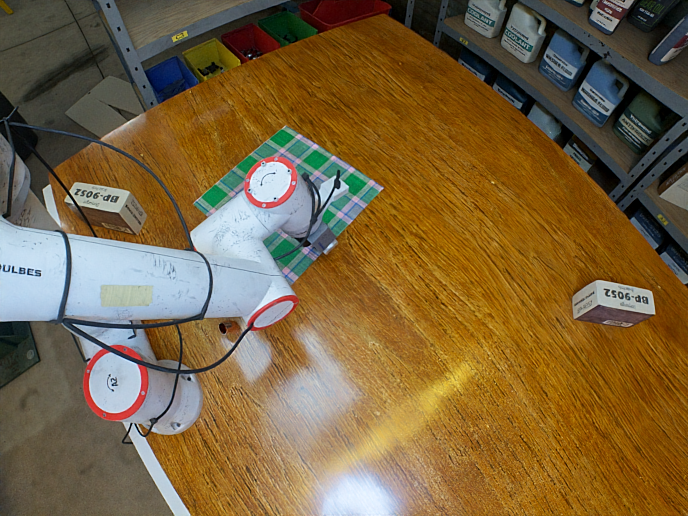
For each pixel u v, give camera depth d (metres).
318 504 0.614
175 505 0.602
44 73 2.273
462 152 0.966
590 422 0.667
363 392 0.707
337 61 1.123
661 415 0.664
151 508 1.160
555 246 0.850
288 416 0.685
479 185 0.920
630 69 1.007
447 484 0.629
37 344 1.409
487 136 0.996
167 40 0.969
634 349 0.734
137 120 1.013
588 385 0.703
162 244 0.835
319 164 0.934
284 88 1.062
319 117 1.008
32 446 1.220
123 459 1.233
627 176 1.252
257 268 0.488
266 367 0.724
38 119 2.039
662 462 0.622
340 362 0.731
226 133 0.982
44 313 0.246
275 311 0.512
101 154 0.958
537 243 0.852
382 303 0.784
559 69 1.376
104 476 1.196
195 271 0.384
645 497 0.595
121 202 0.761
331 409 0.692
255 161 0.937
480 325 0.765
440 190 0.909
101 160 0.948
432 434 0.672
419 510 0.608
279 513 0.605
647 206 1.231
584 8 1.145
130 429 0.655
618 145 1.317
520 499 0.608
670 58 0.975
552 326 0.763
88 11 2.679
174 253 0.375
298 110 1.020
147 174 0.923
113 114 2.005
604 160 1.321
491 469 0.638
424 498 0.618
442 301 0.787
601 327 0.760
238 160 0.940
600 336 0.751
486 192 0.911
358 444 0.664
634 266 0.830
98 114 2.012
